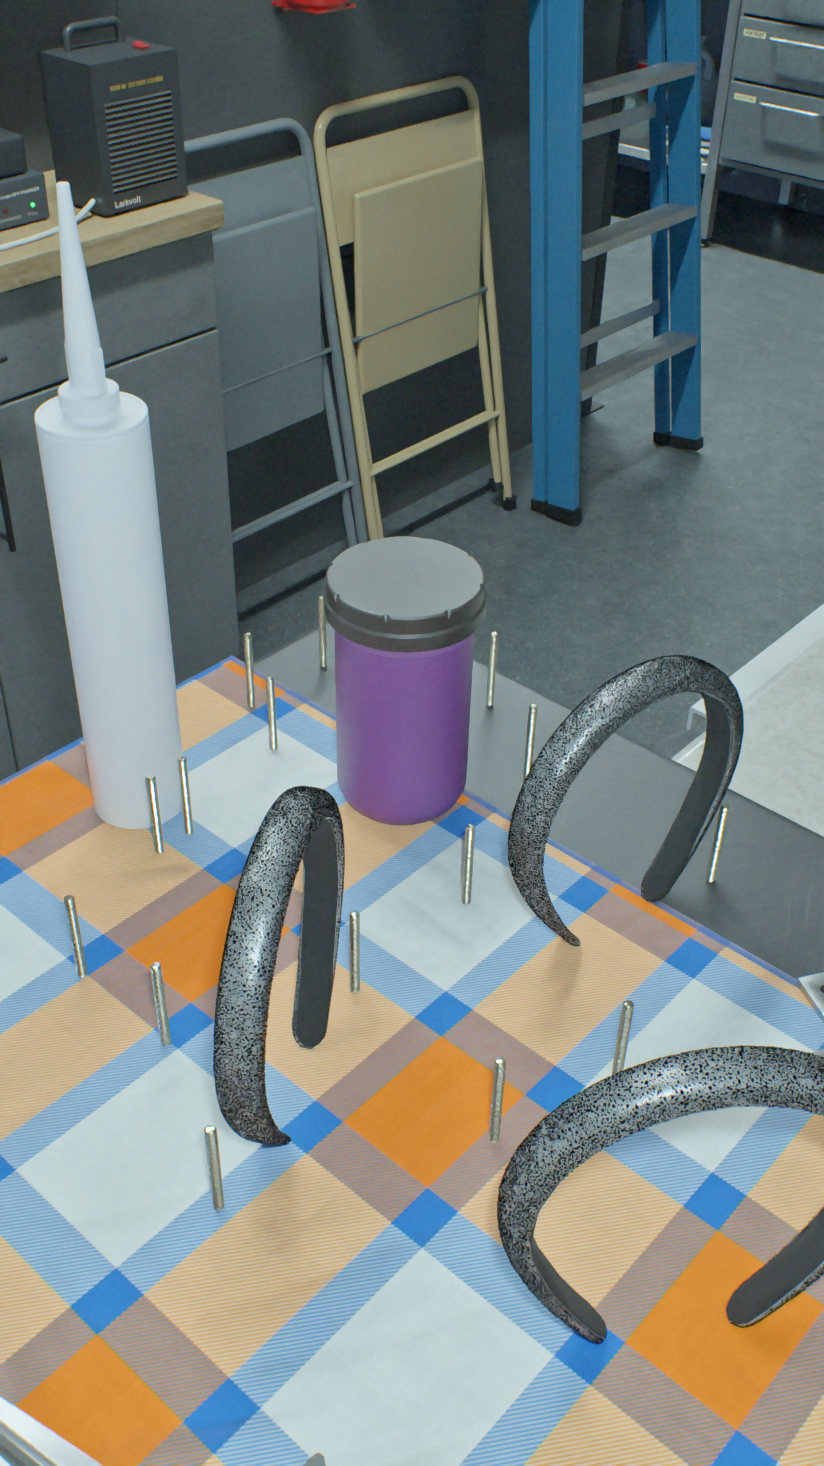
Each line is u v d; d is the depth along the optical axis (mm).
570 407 3005
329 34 2456
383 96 2589
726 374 3845
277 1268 541
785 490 3306
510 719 828
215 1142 534
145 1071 615
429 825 749
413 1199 566
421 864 724
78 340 597
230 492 2752
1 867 716
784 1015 648
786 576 2991
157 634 681
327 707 834
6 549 2036
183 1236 551
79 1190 566
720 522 3175
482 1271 541
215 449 2268
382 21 2535
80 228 1940
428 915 695
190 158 2344
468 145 2792
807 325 4146
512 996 654
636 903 705
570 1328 524
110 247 1937
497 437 3360
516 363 3291
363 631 662
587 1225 558
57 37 2073
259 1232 553
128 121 1946
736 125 4391
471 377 3183
